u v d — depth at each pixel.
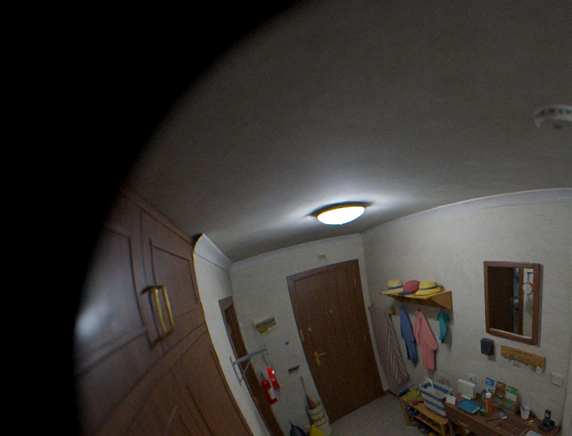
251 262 1.690
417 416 2.923
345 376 3.172
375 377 3.595
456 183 1.060
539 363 1.826
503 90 0.288
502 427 1.934
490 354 2.061
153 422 0.143
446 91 0.278
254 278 1.793
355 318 3.065
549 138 0.527
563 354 1.692
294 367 2.492
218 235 0.598
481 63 0.200
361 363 3.330
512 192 1.338
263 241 1.212
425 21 0.087
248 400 1.124
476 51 0.167
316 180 0.581
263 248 1.476
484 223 1.630
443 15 0.082
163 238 0.187
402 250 2.307
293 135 0.261
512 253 1.608
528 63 0.199
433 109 0.343
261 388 1.934
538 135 0.511
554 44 0.145
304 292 2.370
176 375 0.274
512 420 2.007
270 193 0.507
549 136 0.513
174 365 0.272
